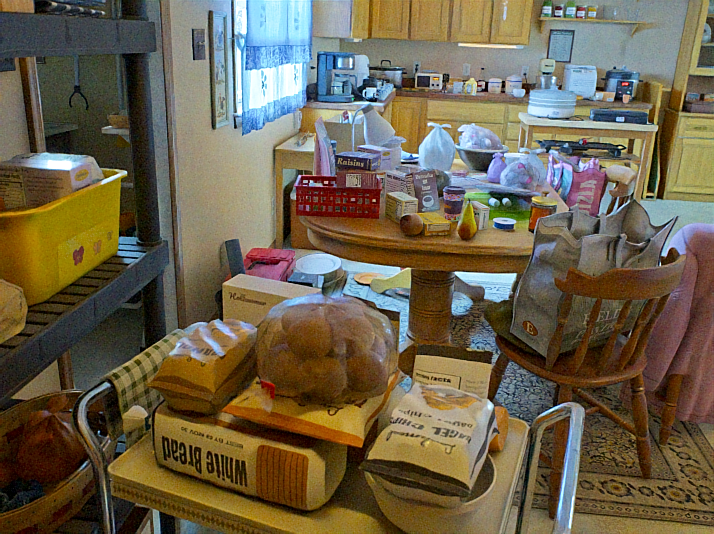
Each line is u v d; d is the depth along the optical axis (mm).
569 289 1810
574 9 6162
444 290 2505
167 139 2443
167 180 2491
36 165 1055
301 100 4523
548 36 6391
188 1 2552
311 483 858
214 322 1008
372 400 889
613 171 3294
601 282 1768
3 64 1456
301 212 2334
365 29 6020
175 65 2471
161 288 1312
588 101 5952
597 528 1983
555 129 4631
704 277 2210
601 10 6264
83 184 1080
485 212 2240
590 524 1999
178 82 2512
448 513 779
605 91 6192
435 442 755
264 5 3255
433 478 750
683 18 6207
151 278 1236
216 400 895
